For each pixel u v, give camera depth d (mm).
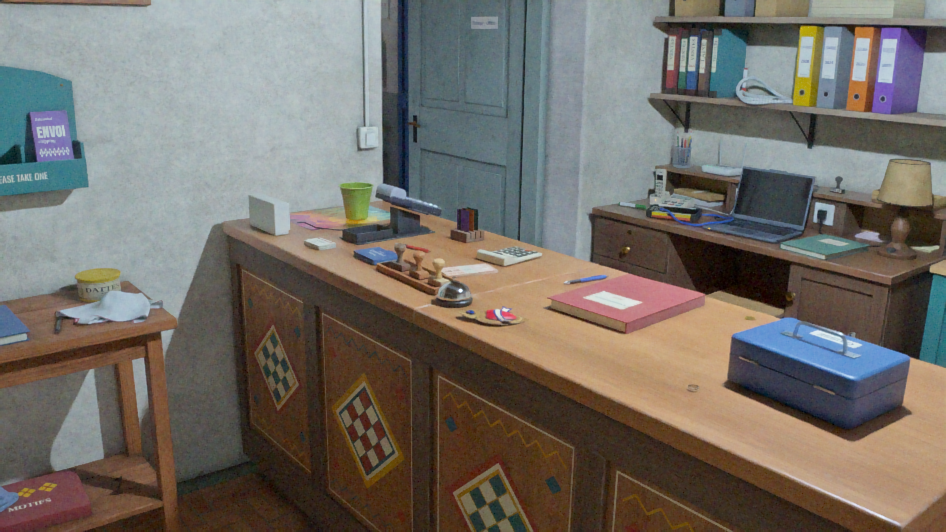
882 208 3177
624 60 3805
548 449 1614
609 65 3750
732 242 3236
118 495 2394
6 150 2278
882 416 1351
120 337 2159
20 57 2262
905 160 3020
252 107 2730
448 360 1809
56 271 2448
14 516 2207
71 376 2541
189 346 2771
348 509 2349
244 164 2757
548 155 3933
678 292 1919
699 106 4005
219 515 2664
